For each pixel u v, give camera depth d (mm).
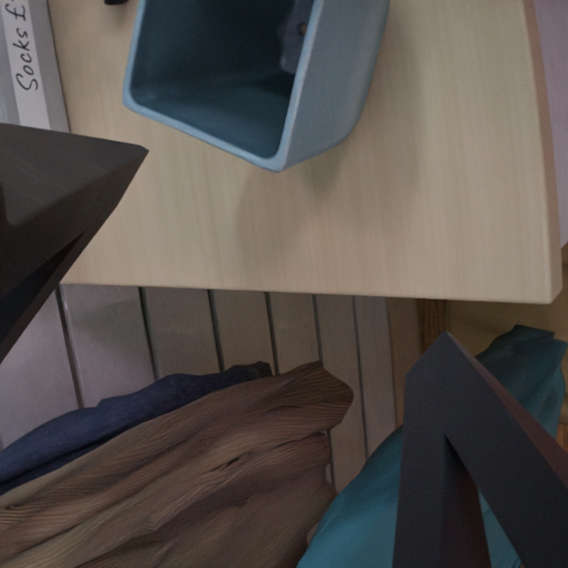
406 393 114
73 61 447
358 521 375
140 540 555
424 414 107
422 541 93
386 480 403
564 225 362
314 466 717
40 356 642
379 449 451
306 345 964
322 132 279
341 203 356
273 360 930
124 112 431
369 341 1096
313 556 358
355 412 1075
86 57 439
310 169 361
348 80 278
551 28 351
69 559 479
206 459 608
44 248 68
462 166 309
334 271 370
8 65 418
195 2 303
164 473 573
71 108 461
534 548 74
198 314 800
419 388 111
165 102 309
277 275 394
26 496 468
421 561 91
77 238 89
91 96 446
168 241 438
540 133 283
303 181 366
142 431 547
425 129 316
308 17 331
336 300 1016
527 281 304
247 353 869
